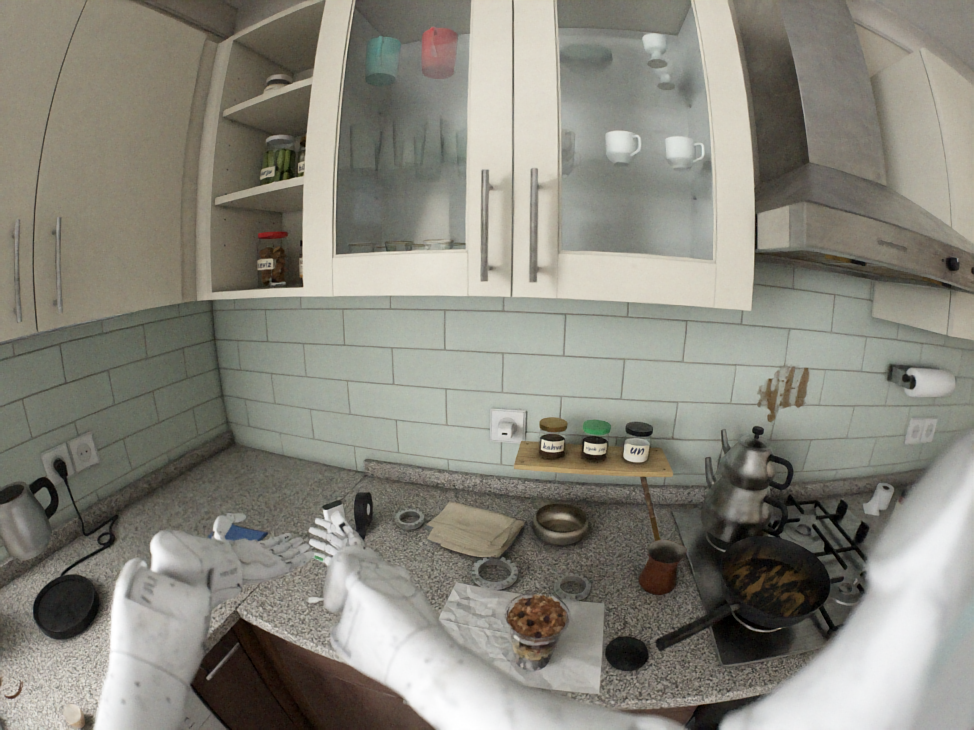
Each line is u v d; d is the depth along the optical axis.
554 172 0.564
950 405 0.714
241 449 1.206
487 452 1.049
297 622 0.553
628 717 0.197
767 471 0.672
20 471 0.410
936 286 0.468
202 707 0.399
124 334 0.786
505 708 0.216
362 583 0.336
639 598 0.644
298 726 0.670
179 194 0.663
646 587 0.659
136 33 0.382
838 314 0.786
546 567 0.756
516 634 0.472
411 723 0.589
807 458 0.878
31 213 0.301
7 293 0.277
